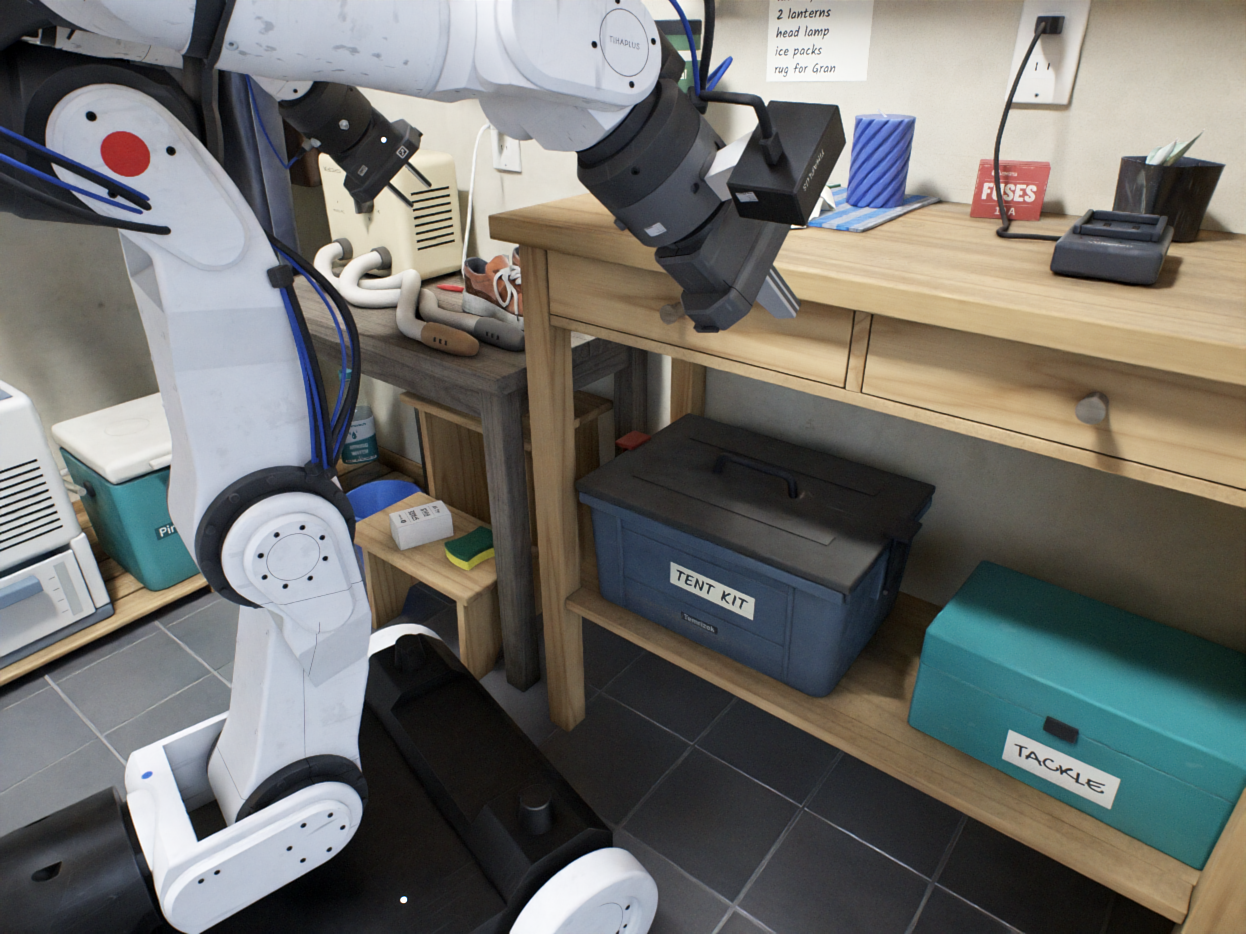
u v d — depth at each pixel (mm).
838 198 1052
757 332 853
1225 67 843
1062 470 1098
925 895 1119
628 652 1556
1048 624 957
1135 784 850
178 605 1694
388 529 1537
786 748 1346
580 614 1241
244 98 1512
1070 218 955
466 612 1407
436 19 421
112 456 1538
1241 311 644
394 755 1122
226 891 833
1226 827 772
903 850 1178
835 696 1063
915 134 1055
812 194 484
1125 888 832
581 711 1391
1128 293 689
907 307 715
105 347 1893
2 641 1447
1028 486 1135
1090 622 959
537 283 1024
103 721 1410
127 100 551
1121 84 902
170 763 938
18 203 574
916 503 1096
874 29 1038
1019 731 917
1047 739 897
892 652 1137
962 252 817
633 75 471
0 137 512
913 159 1068
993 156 1008
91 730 1392
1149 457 665
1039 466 1115
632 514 1109
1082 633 942
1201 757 795
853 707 1046
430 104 1583
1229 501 642
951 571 1259
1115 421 671
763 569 1004
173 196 589
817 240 867
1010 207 945
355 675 891
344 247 1566
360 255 1573
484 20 422
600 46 455
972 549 1223
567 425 1133
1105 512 1084
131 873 798
